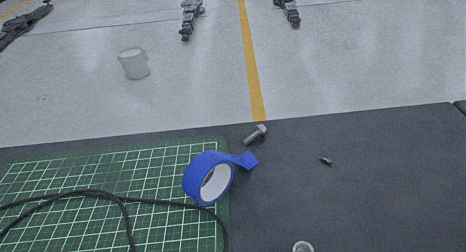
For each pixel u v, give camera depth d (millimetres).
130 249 429
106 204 494
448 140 545
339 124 604
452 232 412
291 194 482
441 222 424
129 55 2757
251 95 2470
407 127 580
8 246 449
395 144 548
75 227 465
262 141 584
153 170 544
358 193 473
